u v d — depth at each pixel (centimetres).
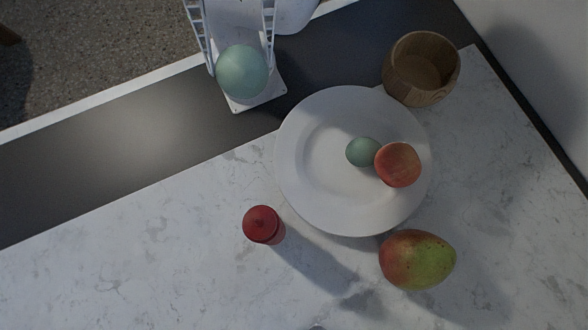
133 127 65.6
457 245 58.4
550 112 62.5
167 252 58.6
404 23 71.8
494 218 59.7
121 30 161.9
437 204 60.5
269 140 64.4
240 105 66.1
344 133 63.3
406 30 71.3
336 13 72.7
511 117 65.2
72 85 153.6
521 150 63.2
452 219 59.7
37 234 59.9
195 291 56.7
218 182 62.1
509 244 58.4
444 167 62.5
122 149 64.3
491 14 65.6
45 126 66.0
